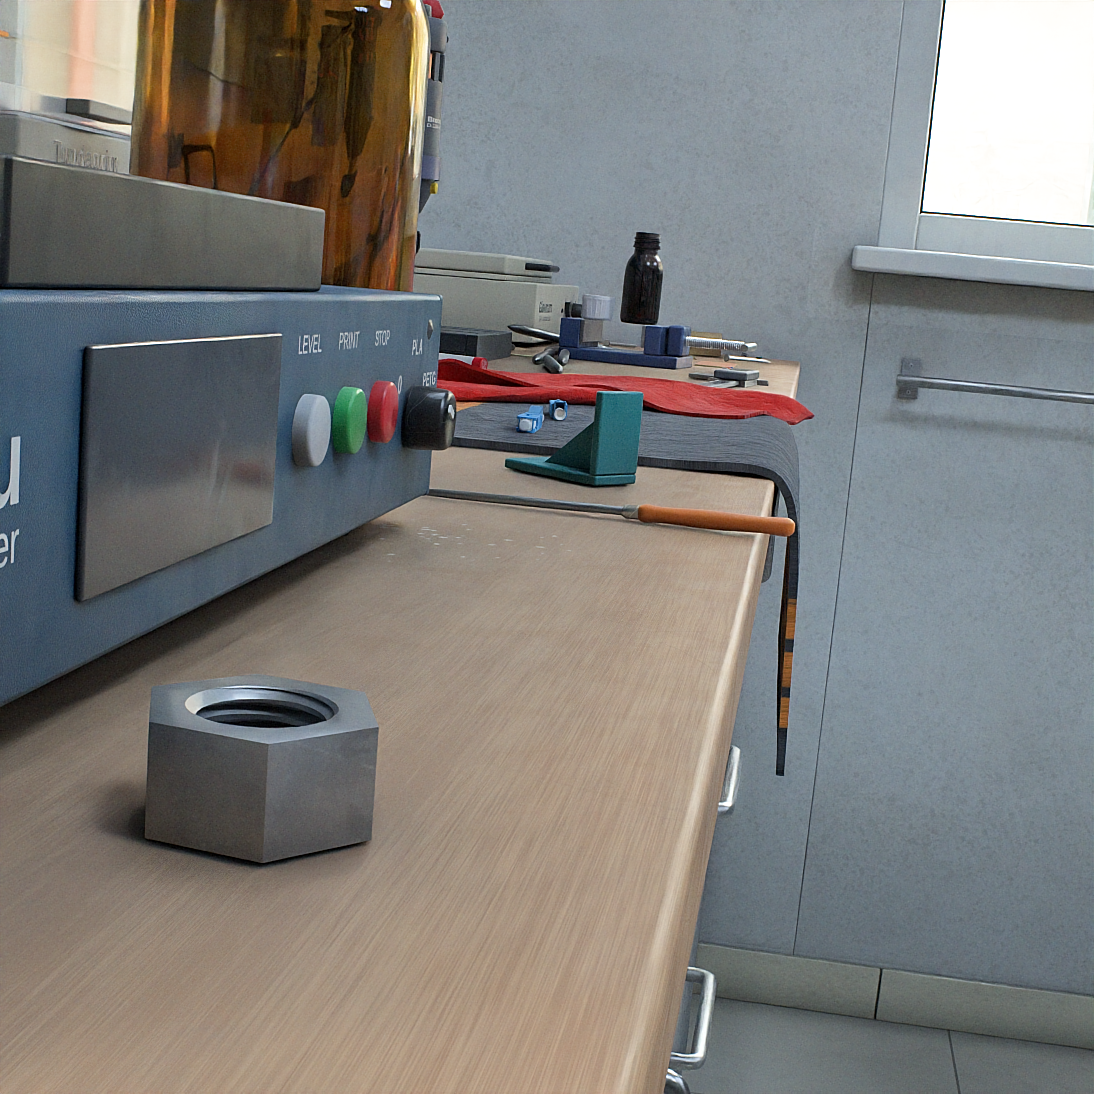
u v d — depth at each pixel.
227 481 0.305
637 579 0.428
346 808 0.211
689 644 0.355
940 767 2.105
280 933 0.185
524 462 0.633
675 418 0.913
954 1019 2.146
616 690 0.310
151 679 0.289
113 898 0.191
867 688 2.105
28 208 0.229
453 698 0.294
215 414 0.294
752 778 2.149
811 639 2.107
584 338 1.568
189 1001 0.166
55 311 0.230
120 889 0.194
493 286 1.716
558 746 0.270
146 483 0.266
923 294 2.014
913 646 2.086
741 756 1.036
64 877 0.196
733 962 2.185
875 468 2.058
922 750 2.105
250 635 0.329
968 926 2.132
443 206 2.097
